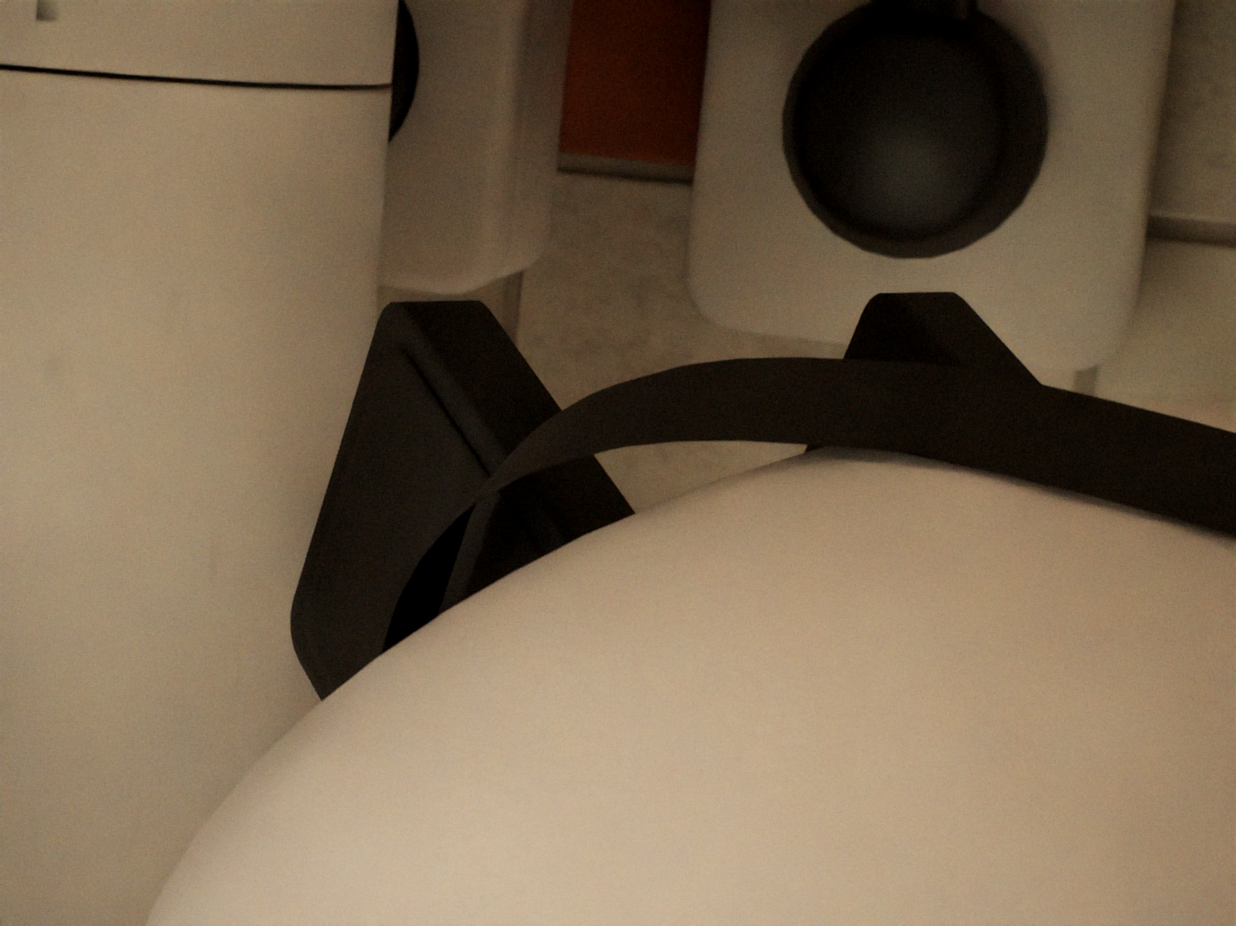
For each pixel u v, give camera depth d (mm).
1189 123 462
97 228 248
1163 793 85
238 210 255
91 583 254
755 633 91
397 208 455
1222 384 466
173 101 249
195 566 258
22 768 254
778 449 485
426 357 121
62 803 256
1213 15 459
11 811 254
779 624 91
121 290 250
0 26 241
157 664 258
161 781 261
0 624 252
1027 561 93
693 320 485
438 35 449
